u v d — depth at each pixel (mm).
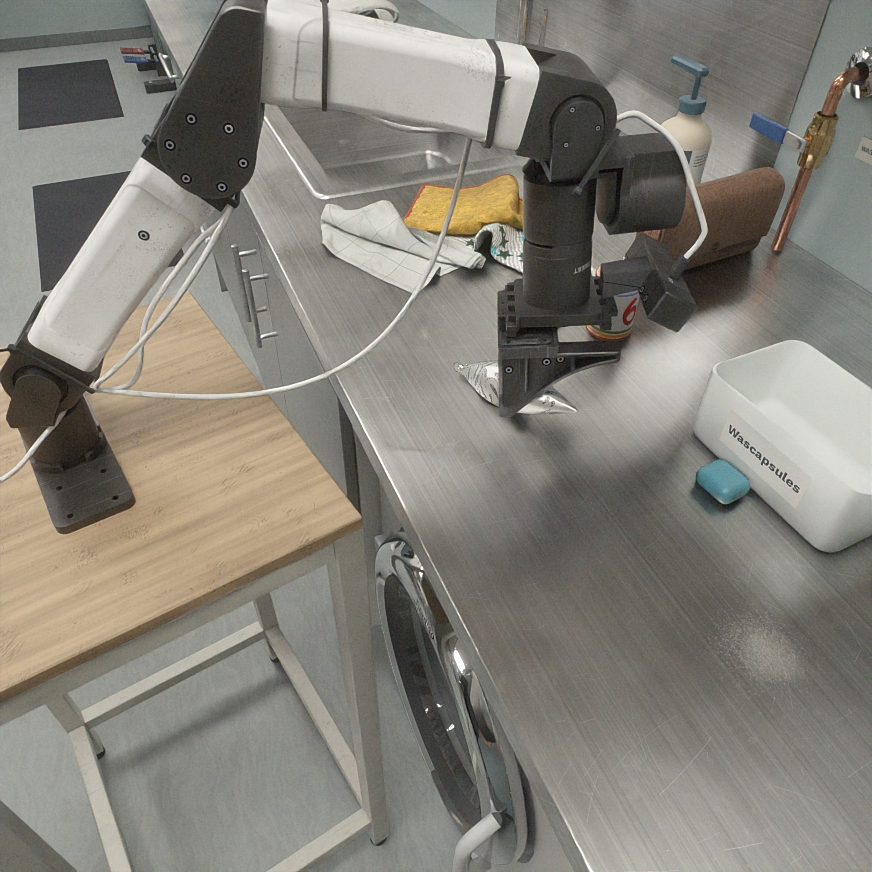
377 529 1203
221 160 481
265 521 650
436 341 776
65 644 559
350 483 1105
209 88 449
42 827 1269
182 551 625
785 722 476
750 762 457
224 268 2152
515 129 499
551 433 675
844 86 787
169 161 478
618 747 463
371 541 1218
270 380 1752
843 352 773
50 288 2511
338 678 1481
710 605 541
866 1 775
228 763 1354
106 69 4188
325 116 1431
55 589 595
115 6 4513
